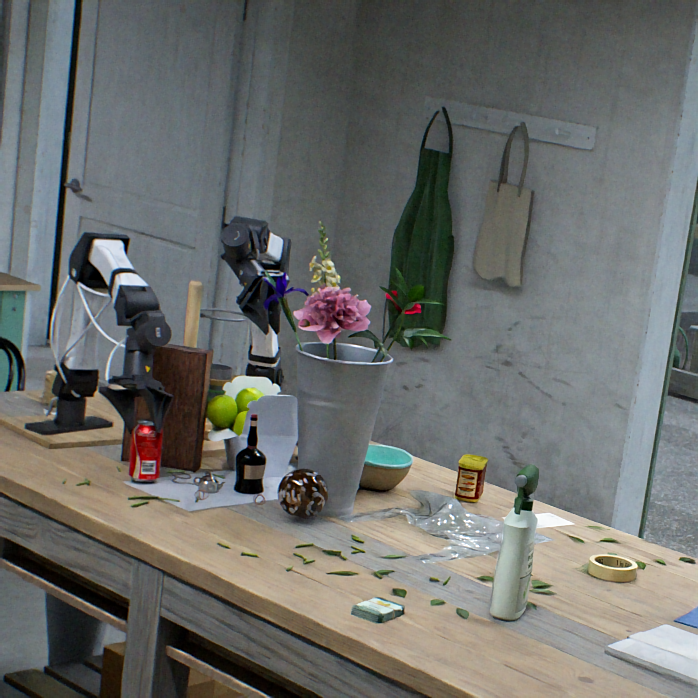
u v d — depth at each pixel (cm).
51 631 459.4
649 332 638.7
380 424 730.2
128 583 320.7
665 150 626.2
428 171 694.2
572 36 649.1
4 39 594.4
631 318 641.9
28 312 631.2
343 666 285.2
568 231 657.6
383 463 382.3
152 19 722.8
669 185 625.5
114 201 747.1
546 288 666.7
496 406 687.8
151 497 342.3
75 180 761.1
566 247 658.9
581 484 663.3
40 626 512.9
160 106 724.4
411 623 293.9
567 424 665.4
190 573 307.8
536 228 667.6
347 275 735.9
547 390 670.4
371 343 729.9
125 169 741.7
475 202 686.5
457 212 693.0
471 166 686.3
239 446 365.3
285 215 715.3
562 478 669.1
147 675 318.8
